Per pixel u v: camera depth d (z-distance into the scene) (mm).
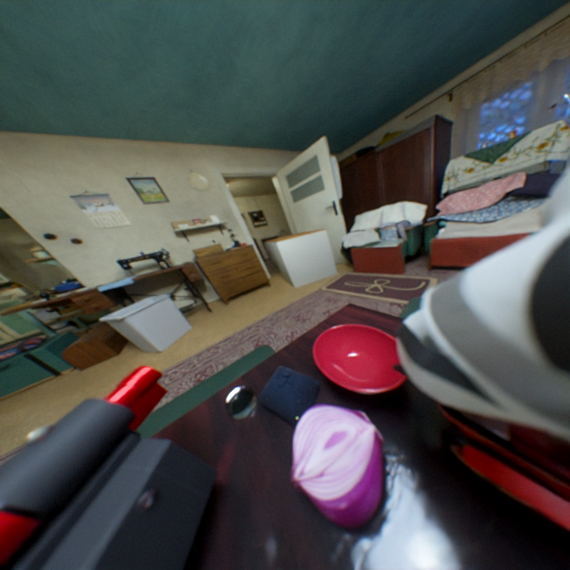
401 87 1666
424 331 85
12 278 2397
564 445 91
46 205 1322
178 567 93
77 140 1354
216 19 847
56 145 1303
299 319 1225
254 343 1070
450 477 123
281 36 988
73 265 1452
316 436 136
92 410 99
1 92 933
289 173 2231
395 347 205
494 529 101
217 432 190
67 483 80
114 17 759
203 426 200
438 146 1765
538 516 101
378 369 211
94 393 971
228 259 1787
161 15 787
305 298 1560
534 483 86
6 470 75
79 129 1275
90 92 1040
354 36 1085
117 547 75
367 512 98
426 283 1293
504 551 94
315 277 1954
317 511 122
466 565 93
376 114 2032
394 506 116
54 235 1357
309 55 1137
